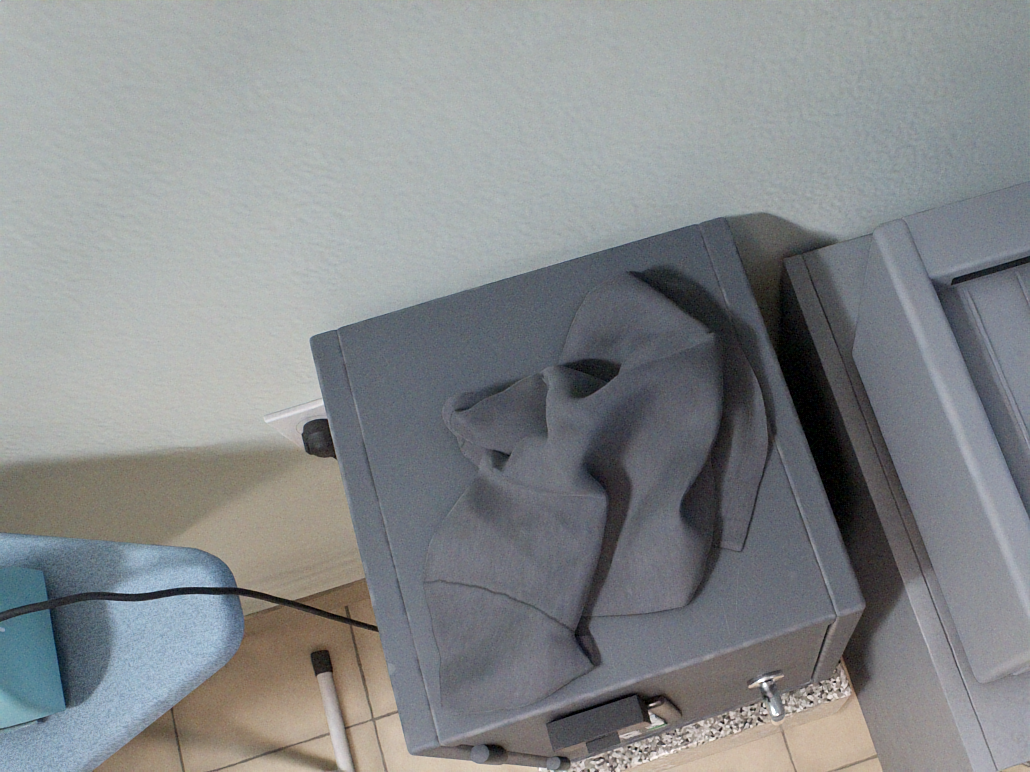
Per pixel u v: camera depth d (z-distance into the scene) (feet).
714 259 2.760
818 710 4.425
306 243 2.477
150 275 2.397
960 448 2.274
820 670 3.683
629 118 2.429
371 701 5.139
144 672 2.283
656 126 2.489
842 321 3.150
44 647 2.209
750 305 2.728
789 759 5.093
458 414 2.453
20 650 2.130
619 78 2.288
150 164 2.073
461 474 2.607
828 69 2.491
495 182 2.494
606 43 2.173
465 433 2.480
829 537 2.577
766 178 2.856
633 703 2.647
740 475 2.590
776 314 3.704
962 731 2.855
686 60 2.302
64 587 2.328
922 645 2.973
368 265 2.643
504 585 2.517
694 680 2.848
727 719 4.094
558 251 2.869
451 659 2.472
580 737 2.625
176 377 2.838
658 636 2.512
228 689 5.145
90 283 2.353
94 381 2.725
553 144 2.430
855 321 3.151
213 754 5.068
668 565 2.461
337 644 5.206
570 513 2.492
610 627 2.516
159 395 2.895
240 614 2.374
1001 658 2.499
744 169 2.781
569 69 2.211
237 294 2.577
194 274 2.448
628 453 2.516
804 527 2.585
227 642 2.325
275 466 3.558
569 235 2.812
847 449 3.151
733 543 2.555
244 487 3.634
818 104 2.611
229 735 5.091
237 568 4.347
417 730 2.452
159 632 2.305
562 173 2.545
